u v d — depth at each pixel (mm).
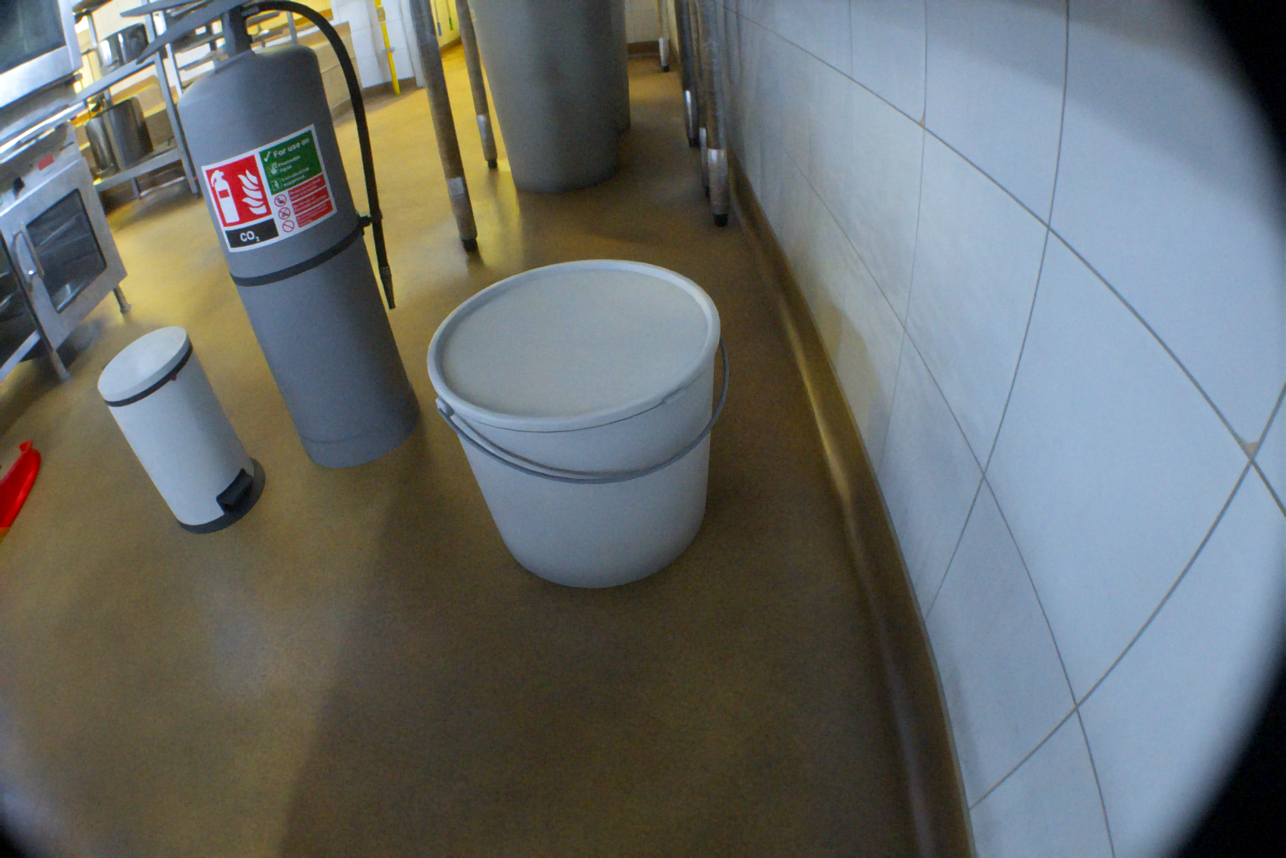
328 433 942
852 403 803
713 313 685
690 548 790
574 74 1560
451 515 880
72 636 736
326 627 748
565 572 747
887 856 459
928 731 511
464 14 1713
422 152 2370
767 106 1107
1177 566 204
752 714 609
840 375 853
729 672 652
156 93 3557
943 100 417
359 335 889
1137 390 241
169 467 827
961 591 474
